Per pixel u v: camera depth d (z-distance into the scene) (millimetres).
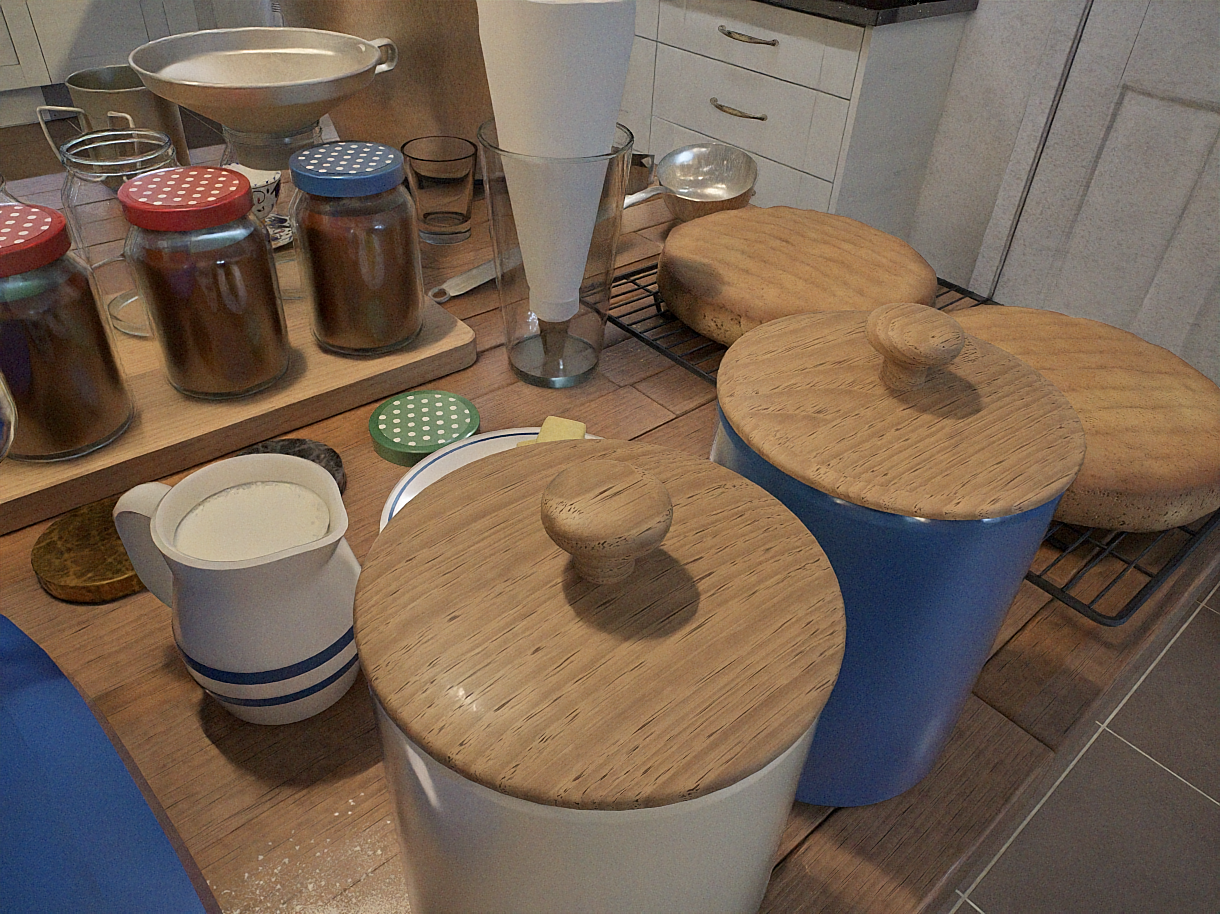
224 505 333
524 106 448
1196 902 1254
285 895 298
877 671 282
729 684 185
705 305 568
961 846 325
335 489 327
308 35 581
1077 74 1806
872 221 2129
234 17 3525
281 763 337
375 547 216
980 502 242
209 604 306
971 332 536
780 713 182
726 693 183
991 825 333
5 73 3456
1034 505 246
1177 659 1621
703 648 191
